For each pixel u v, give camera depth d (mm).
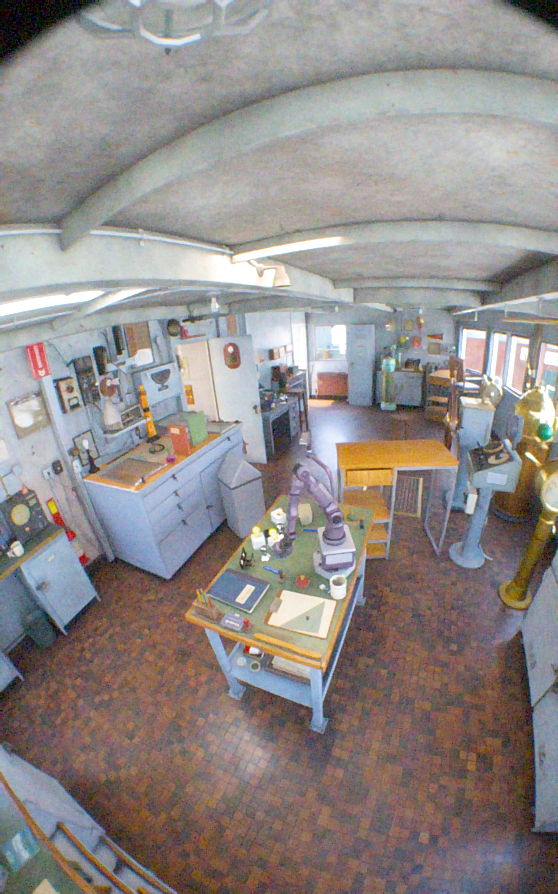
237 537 3379
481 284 1885
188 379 4865
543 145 254
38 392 2146
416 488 4005
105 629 2319
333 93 226
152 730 1622
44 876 380
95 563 2926
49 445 2346
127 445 3249
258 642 1288
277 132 276
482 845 923
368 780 1354
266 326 5782
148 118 241
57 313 1363
